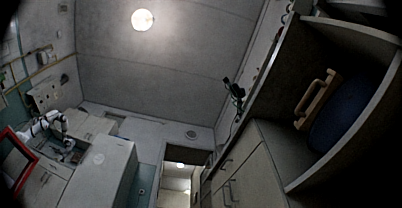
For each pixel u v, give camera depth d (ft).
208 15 6.118
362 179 1.123
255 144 1.730
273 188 1.167
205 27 6.490
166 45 7.001
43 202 2.068
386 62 0.497
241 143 2.120
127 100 9.026
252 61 6.289
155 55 7.303
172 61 7.558
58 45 4.914
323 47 1.345
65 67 6.039
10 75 2.322
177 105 9.347
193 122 10.262
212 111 9.685
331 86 0.826
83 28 5.835
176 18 6.170
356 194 1.061
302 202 0.974
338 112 0.831
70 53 6.137
